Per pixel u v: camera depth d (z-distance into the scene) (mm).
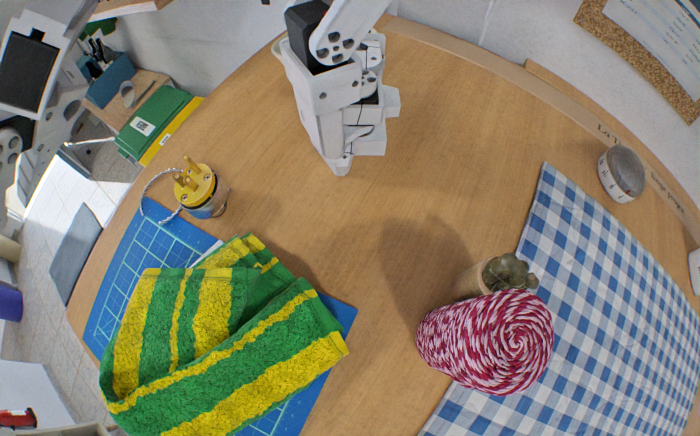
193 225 216
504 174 238
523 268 122
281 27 512
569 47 259
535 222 215
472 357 94
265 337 145
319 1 118
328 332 160
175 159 245
